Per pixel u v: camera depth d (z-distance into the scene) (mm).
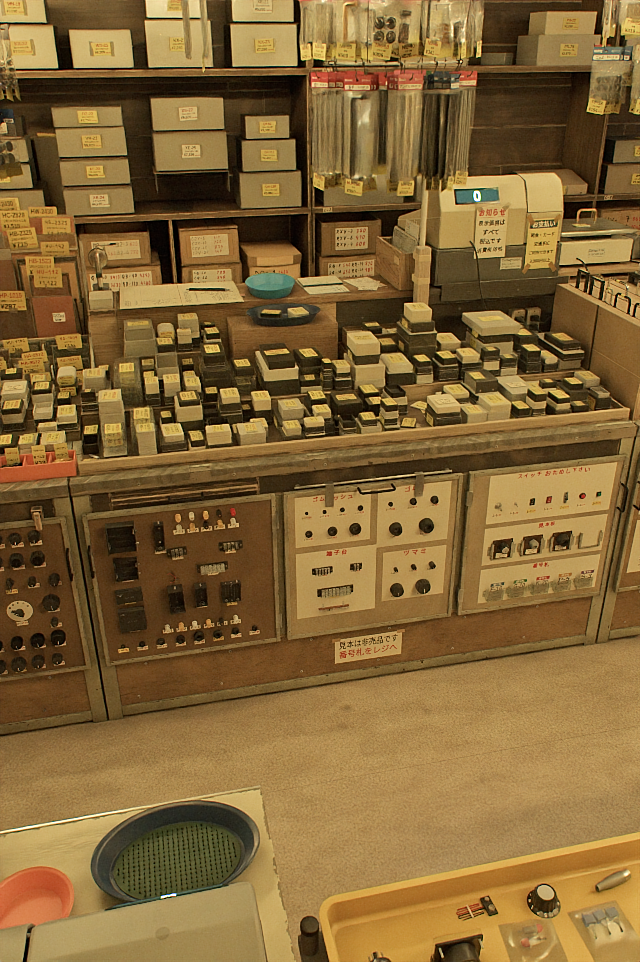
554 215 2482
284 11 2785
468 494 2169
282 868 1860
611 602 2491
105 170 2890
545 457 2197
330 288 2557
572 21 2992
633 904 1056
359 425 2098
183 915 712
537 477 2201
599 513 2305
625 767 2117
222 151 2940
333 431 2121
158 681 2255
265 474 2026
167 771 2114
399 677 2428
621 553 2393
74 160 2854
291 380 2236
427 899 1055
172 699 2288
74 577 2026
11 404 2113
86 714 2245
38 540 1941
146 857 986
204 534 2056
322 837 1933
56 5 2894
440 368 2316
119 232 3226
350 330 2553
